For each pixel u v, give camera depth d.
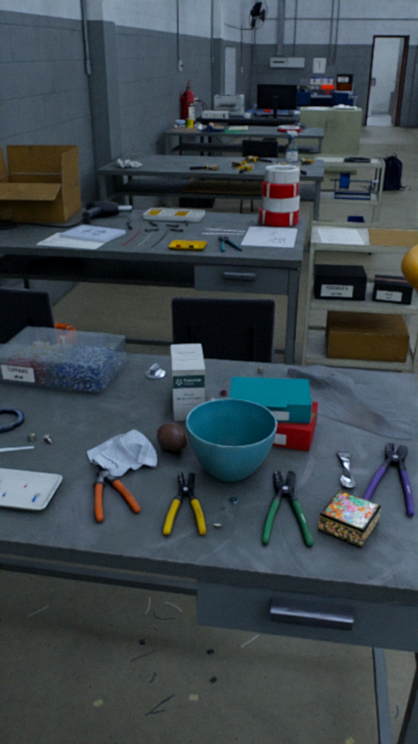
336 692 1.784
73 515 1.191
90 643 1.936
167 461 1.349
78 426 1.474
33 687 1.797
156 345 3.618
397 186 8.286
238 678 1.827
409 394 1.612
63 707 1.741
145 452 1.321
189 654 1.901
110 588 2.138
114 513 1.196
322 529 1.145
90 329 4.132
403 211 7.210
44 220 3.224
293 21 14.950
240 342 2.337
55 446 1.399
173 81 7.599
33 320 2.381
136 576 1.988
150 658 1.888
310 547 1.114
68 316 4.334
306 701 1.760
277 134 6.712
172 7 7.259
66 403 1.570
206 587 1.116
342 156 5.729
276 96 8.205
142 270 3.160
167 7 7.032
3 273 3.123
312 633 1.125
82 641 1.942
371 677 1.827
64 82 4.379
